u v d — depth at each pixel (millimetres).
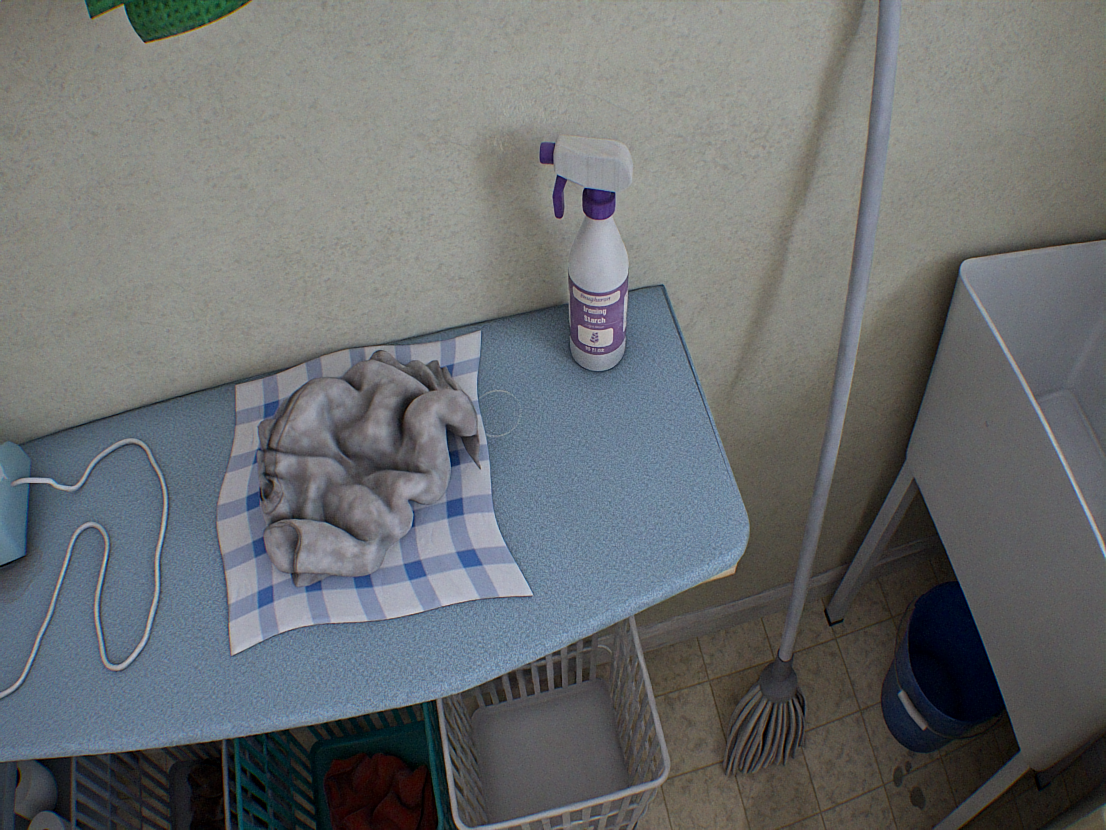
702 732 1499
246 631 659
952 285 1015
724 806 1416
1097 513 1073
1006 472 888
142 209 644
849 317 848
